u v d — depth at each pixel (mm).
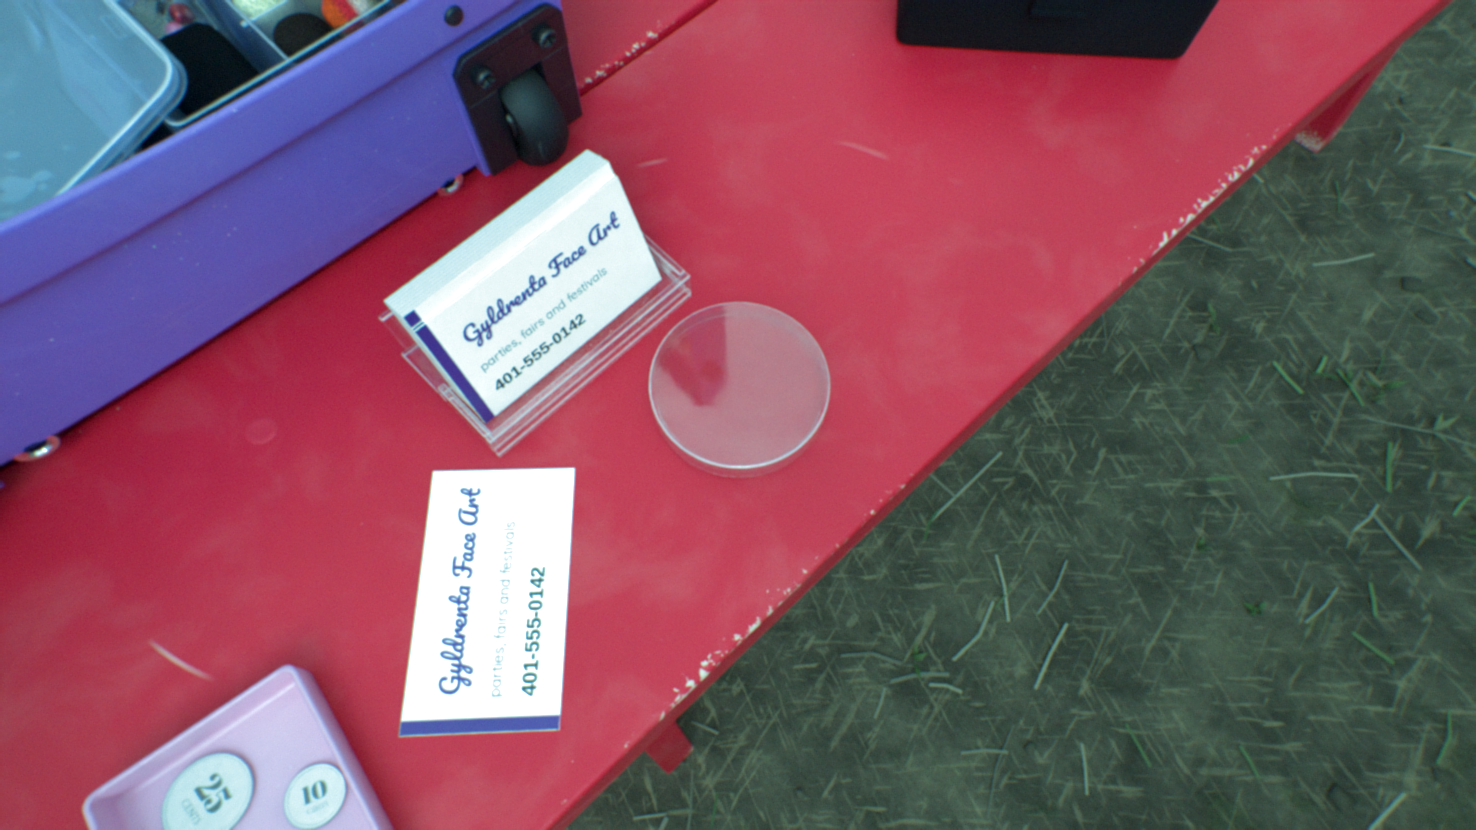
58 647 315
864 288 370
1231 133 399
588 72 412
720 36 421
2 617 319
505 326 327
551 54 353
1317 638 1048
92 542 328
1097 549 1084
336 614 318
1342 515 1103
